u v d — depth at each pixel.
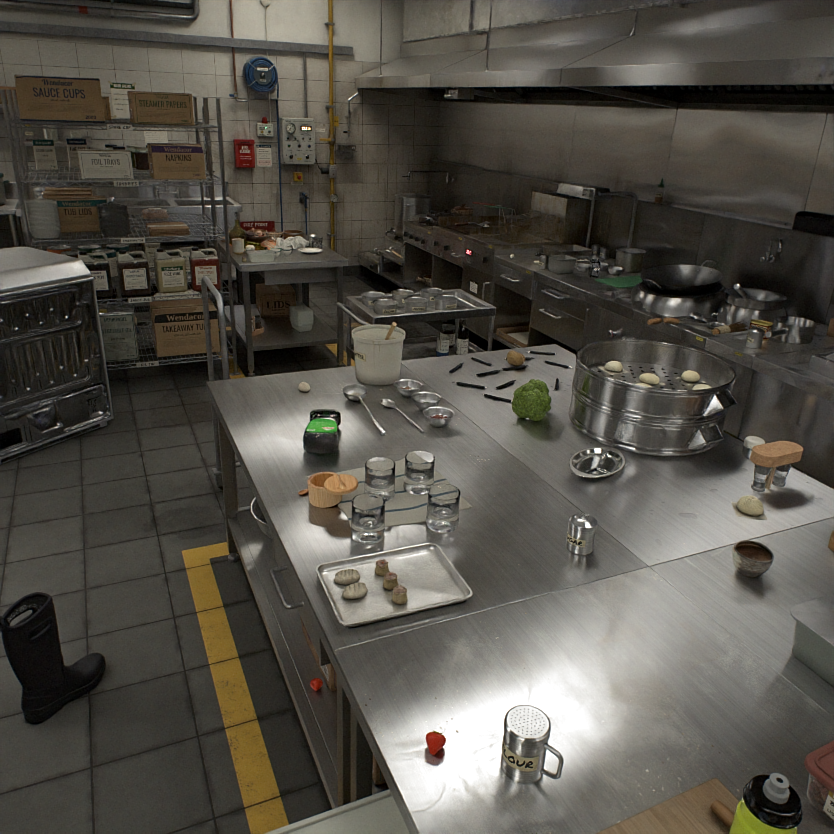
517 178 6.494
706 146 4.644
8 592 2.814
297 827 1.239
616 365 2.603
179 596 2.832
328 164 7.629
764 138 4.245
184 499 3.513
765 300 4.055
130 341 4.775
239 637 2.630
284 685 2.424
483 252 5.522
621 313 4.143
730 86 4.219
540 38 5.286
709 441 2.279
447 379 2.901
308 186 7.687
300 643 2.296
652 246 5.044
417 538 1.829
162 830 1.929
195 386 4.883
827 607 1.468
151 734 2.217
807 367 3.429
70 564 2.996
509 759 1.168
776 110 4.056
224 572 2.986
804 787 1.190
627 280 4.736
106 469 3.761
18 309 3.630
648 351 2.704
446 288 6.549
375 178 7.951
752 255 4.289
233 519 2.956
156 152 4.454
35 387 3.807
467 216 6.365
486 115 7.062
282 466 2.159
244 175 7.382
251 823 1.958
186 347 4.971
